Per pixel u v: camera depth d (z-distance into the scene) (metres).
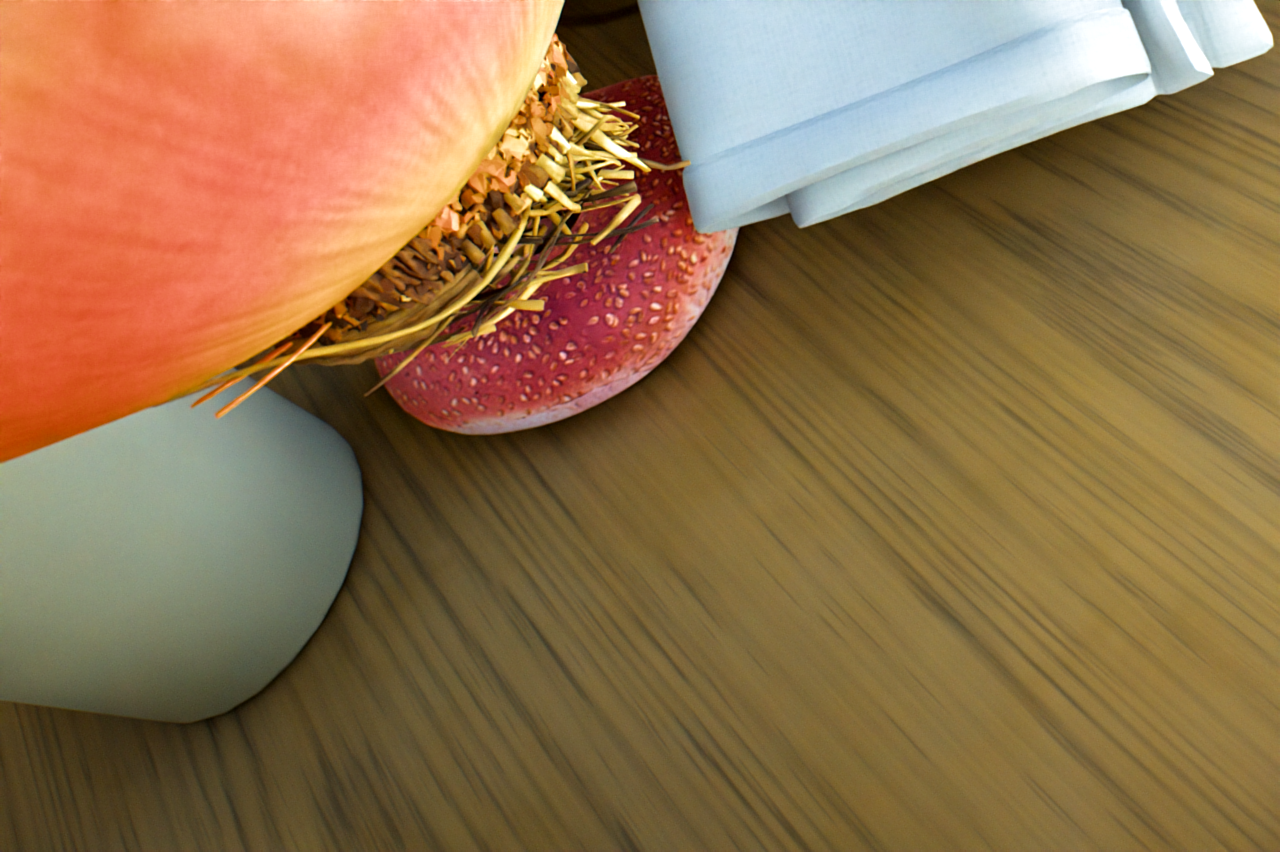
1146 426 0.214
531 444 0.260
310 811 0.224
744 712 0.207
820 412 0.239
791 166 0.224
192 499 0.221
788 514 0.228
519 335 0.245
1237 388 0.212
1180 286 0.228
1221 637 0.188
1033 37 0.211
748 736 0.204
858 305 0.252
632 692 0.217
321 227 0.060
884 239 0.260
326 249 0.062
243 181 0.053
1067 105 0.228
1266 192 0.234
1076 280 0.237
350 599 0.251
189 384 0.064
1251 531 0.196
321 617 0.248
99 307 0.051
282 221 0.057
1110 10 0.212
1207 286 0.226
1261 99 0.248
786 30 0.232
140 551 0.211
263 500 0.236
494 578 0.242
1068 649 0.195
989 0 0.216
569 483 0.250
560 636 0.229
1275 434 0.204
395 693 0.234
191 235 0.052
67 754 0.252
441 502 0.259
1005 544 0.209
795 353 0.250
